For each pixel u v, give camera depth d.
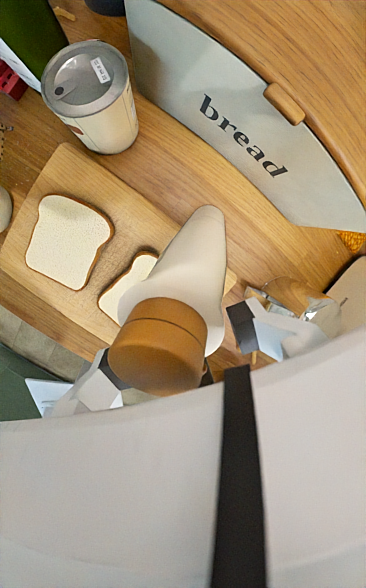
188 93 0.145
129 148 0.218
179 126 0.213
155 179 0.237
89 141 0.171
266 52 0.074
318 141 0.108
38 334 1.265
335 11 0.057
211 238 0.110
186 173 0.238
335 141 0.098
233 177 0.245
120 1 0.115
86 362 0.862
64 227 0.217
